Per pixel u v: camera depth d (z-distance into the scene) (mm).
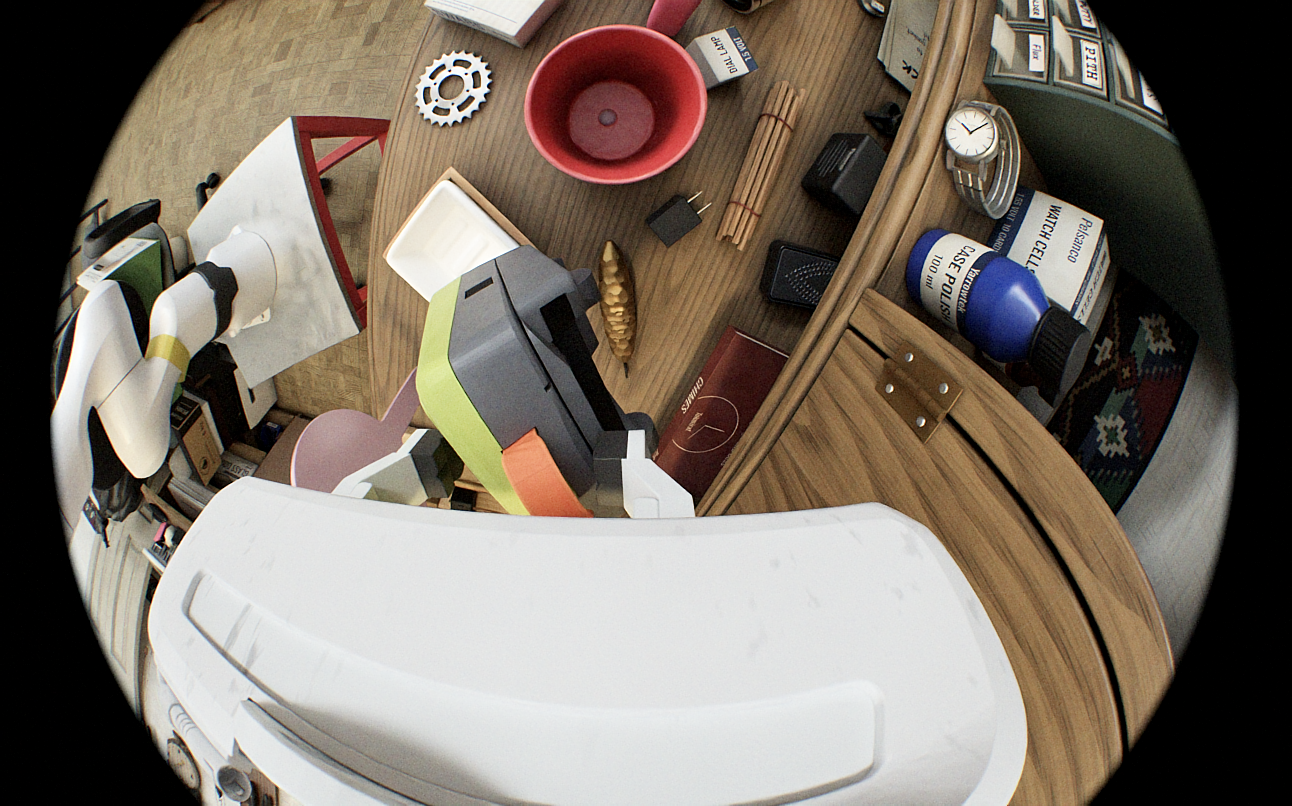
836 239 326
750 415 359
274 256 352
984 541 81
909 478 120
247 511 56
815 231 320
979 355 198
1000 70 73
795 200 300
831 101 240
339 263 414
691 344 380
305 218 339
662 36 145
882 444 137
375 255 276
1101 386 151
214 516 51
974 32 65
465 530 64
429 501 369
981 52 73
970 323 120
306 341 447
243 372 440
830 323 181
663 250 320
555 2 162
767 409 224
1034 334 88
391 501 96
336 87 501
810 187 275
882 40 188
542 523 68
